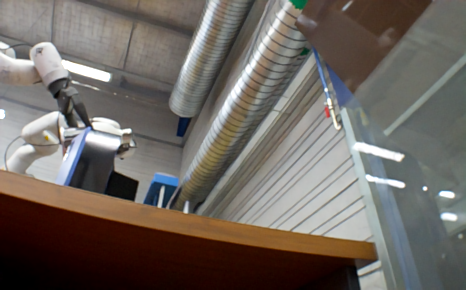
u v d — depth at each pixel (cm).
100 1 642.1
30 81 86.9
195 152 594.7
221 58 476.1
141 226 50.5
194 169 303.5
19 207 48.6
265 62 207.2
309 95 237.5
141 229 51.3
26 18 657.1
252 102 229.8
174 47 708.5
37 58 84.6
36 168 588.6
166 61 729.1
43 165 598.3
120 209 51.1
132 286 80.1
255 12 464.8
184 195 333.2
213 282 73.0
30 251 65.2
